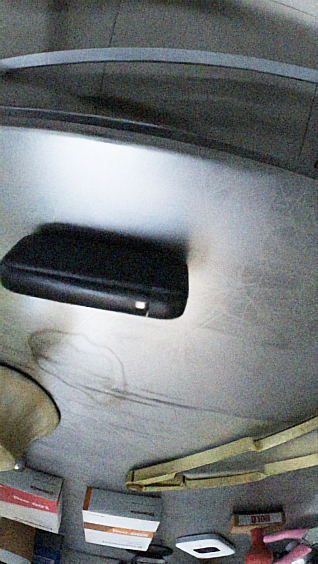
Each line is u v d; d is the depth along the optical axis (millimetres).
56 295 149
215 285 185
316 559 339
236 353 206
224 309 192
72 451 270
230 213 167
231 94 883
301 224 166
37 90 907
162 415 236
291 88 853
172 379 219
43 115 736
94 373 222
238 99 888
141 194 166
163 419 238
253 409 229
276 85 855
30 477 287
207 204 166
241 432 242
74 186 166
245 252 176
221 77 862
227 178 159
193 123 933
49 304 199
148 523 279
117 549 413
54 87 902
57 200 170
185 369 214
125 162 159
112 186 165
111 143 156
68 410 243
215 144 746
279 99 873
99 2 769
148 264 160
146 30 810
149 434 248
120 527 291
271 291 185
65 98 918
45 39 828
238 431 241
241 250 175
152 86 891
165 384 221
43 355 219
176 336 203
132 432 249
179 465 251
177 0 757
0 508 310
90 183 165
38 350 217
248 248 174
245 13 758
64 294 148
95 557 441
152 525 281
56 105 928
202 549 363
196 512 317
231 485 283
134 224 173
